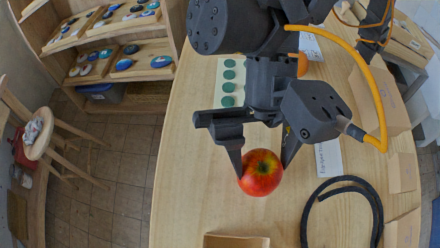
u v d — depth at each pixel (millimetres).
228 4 115
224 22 120
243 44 144
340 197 275
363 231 241
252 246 247
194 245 249
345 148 315
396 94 307
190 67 399
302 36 451
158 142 1184
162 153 315
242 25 128
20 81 895
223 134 193
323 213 266
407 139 318
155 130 1221
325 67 404
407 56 528
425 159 1053
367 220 249
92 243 853
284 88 186
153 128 1227
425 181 956
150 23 635
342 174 292
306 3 132
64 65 917
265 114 191
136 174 1089
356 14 663
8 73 703
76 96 1106
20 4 321
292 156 254
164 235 255
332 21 509
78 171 786
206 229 261
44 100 1296
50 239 790
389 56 545
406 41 462
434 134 864
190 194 286
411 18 574
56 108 1325
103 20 685
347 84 384
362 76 324
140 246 889
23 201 647
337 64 412
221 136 193
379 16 254
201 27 143
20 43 766
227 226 264
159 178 296
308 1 130
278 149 318
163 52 979
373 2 240
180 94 368
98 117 1270
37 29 562
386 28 290
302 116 131
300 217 266
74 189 1012
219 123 193
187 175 299
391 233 204
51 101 1367
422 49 448
